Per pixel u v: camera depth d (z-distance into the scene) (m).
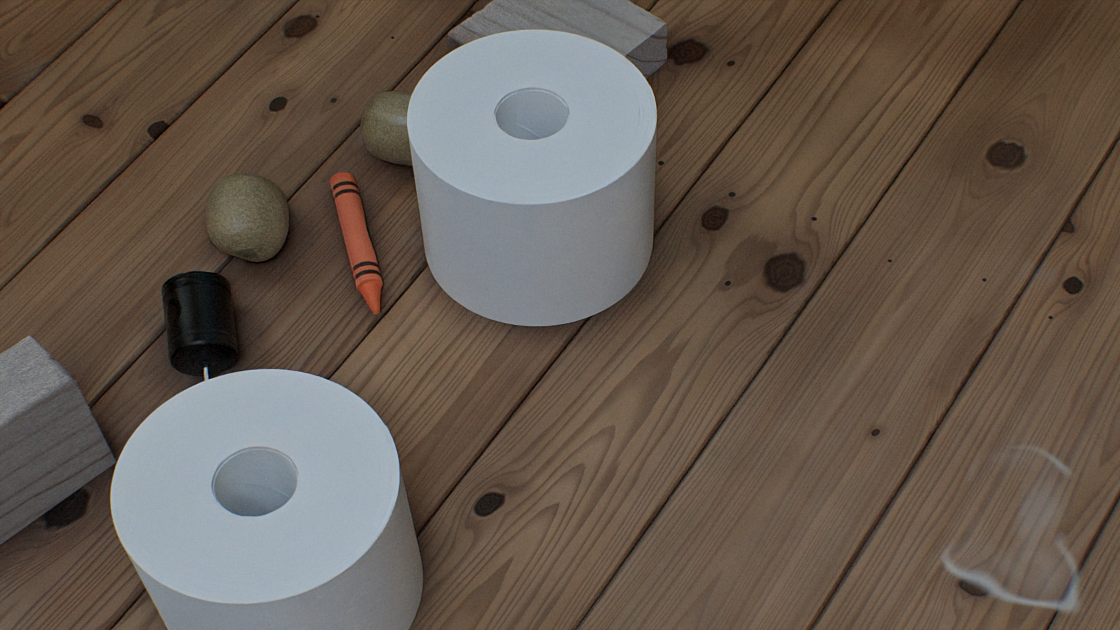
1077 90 1.039
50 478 0.873
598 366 0.934
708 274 0.968
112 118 1.044
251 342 0.949
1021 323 0.944
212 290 0.930
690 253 0.976
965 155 1.012
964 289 0.957
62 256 0.985
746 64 1.057
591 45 0.916
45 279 0.976
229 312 0.931
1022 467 0.892
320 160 1.022
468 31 1.030
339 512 0.759
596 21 1.033
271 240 0.958
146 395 0.930
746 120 1.032
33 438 0.842
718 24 1.077
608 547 0.872
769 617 0.848
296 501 0.763
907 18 1.076
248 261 0.980
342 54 1.070
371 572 0.766
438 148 0.877
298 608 0.749
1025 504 0.880
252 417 0.788
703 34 1.072
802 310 0.956
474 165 0.870
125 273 0.977
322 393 0.795
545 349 0.941
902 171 1.007
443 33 1.079
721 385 0.926
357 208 0.984
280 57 1.070
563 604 0.855
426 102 0.895
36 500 0.877
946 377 0.925
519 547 0.873
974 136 1.020
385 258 0.979
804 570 0.862
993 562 0.862
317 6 1.094
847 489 0.888
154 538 0.754
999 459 0.895
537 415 0.918
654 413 0.917
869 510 0.880
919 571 0.860
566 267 0.905
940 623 0.844
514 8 1.041
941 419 0.913
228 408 0.792
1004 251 0.972
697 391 0.924
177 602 0.753
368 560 0.756
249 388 0.797
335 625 0.778
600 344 0.942
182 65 1.068
